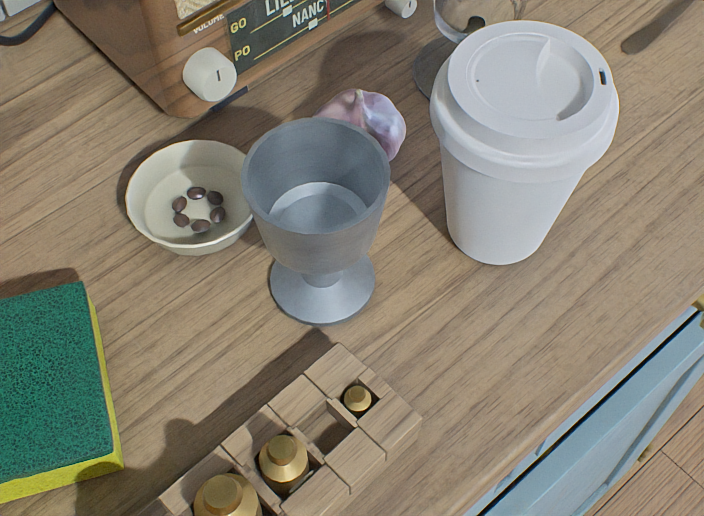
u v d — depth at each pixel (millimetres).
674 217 524
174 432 457
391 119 526
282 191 465
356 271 498
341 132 441
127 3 489
